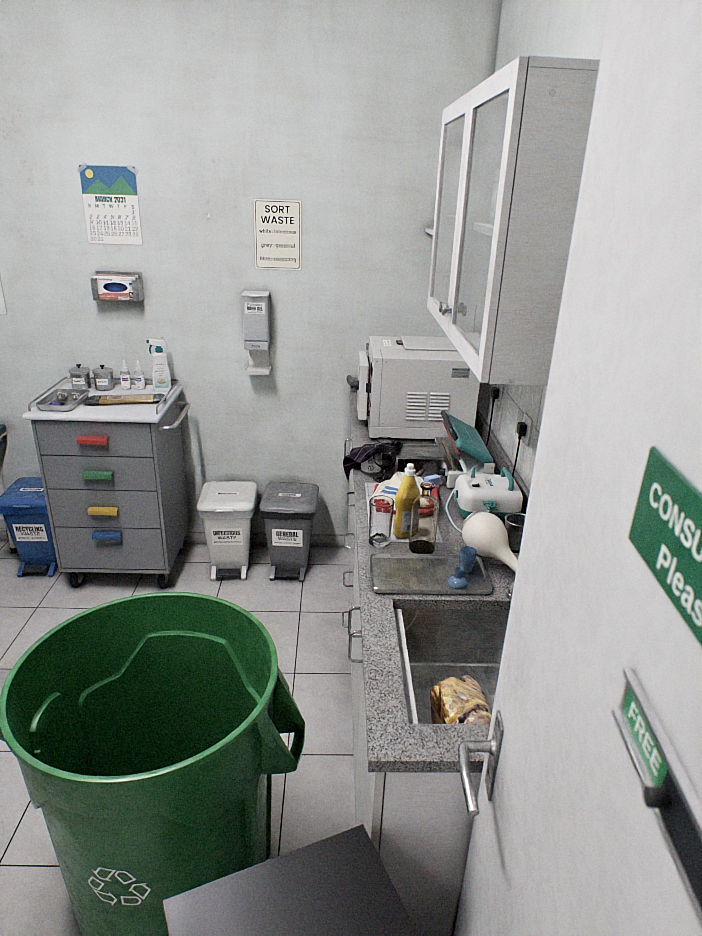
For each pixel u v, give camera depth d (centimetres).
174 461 304.3
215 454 326.0
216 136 265.6
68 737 167.7
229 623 174.2
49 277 287.5
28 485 312.9
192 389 311.3
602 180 64.6
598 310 64.0
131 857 134.7
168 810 128.9
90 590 304.8
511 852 87.4
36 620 282.8
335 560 337.2
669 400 47.5
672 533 45.2
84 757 177.3
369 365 259.4
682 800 41.0
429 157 270.9
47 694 159.8
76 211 276.3
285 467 330.0
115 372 306.7
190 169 270.6
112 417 264.1
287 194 275.7
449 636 162.0
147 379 303.5
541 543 80.9
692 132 45.8
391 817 121.1
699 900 38.2
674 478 45.4
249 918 102.0
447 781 117.3
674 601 44.4
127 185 272.2
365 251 286.4
